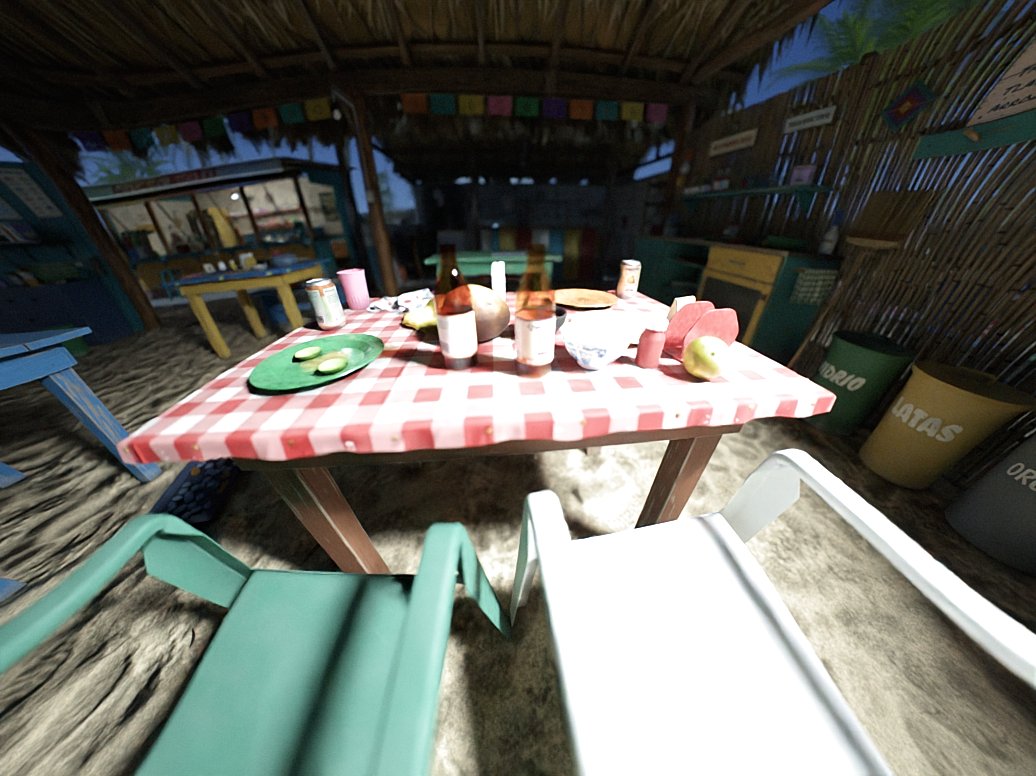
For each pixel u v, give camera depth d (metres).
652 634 0.394
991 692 0.522
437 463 1.235
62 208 2.268
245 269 2.061
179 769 0.252
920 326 1.152
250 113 2.487
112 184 3.777
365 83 2.236
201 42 1.801
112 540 0.280
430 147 6.444
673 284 2.663
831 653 0.615
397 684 0.204
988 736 0.475
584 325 0.506
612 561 0.486
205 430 0.321
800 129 1.561
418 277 5.704
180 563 0.370
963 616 0.227
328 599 0.423
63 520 0.878
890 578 0.751
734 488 1.100
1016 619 0.628
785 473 0.468
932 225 1.056
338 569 0.830
